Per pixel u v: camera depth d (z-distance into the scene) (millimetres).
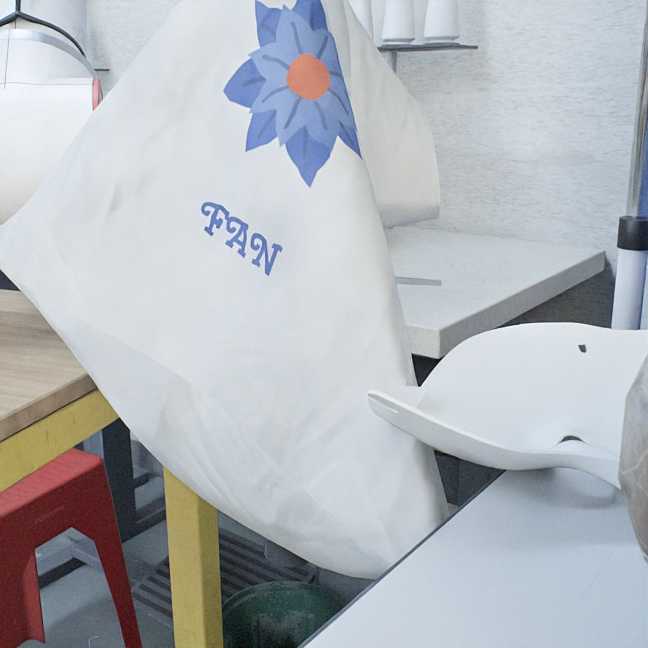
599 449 305
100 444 1747
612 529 285
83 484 1201
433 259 1217
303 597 1255
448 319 901
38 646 1502
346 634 231
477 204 1417
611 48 1224
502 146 1365
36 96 579
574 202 1311
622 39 1212
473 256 1237
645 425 135
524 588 252
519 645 226
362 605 244
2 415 511
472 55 1361
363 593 251
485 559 268
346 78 1524
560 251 1271
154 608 1478
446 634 231
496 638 229
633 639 228
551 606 243
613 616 238
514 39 1312
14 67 595
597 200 1288
